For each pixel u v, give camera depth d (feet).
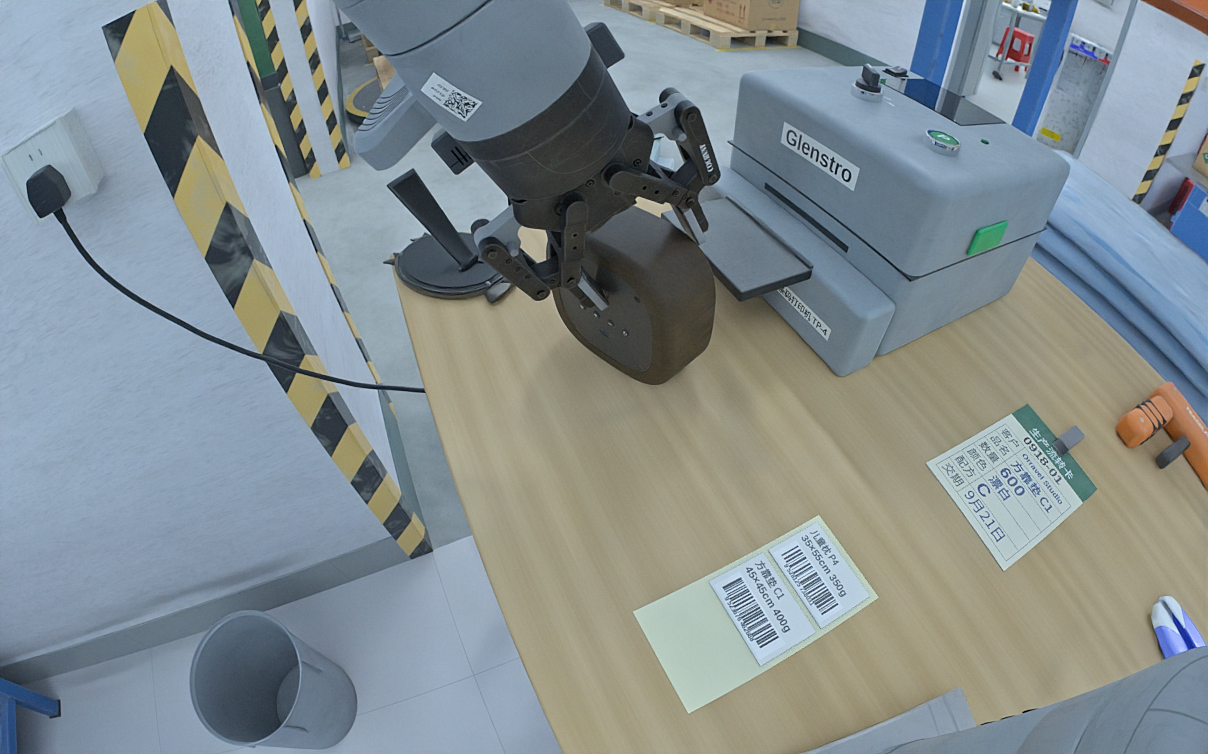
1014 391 1.328
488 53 0.544
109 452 1.859
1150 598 0.879
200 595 2.858
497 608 3.431
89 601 2.354
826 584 1.001
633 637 0.952
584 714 0.856
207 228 1.528
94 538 2.096
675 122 0.857
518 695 3.047
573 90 0.638
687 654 0.925
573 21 0.604
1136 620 0.853
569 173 0.733
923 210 1.049
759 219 1.430
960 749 0.482
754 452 1.220
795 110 1.292
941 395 1.323
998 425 1.247
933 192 1.009
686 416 1.290
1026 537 1.031
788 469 1.188
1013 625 0.904
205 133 1.373
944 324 1.463
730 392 1.337
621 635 0.955
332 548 3.160
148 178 1.302
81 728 2.391
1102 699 0.311
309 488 2.691
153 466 2.051
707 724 0.840
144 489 2.102
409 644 3.235
